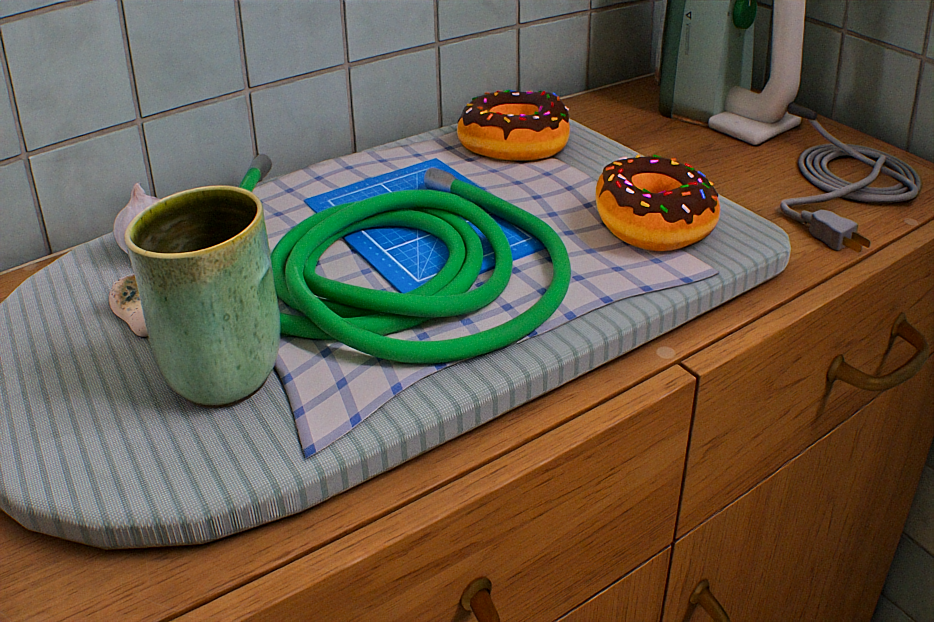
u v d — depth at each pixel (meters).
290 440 0.462
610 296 0.567
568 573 0.549
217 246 0.431
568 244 0.628
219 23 0.720
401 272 0.597
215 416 0.481
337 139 0.835
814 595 0.859
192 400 0.478
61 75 0.659
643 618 0.639
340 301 0.540
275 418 0.478
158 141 0.731
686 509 0.607
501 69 0.913
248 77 0.757
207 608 0.405
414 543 0.450
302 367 0.514
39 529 0.430
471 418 0.491
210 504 0.424
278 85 0.778
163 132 0.730
